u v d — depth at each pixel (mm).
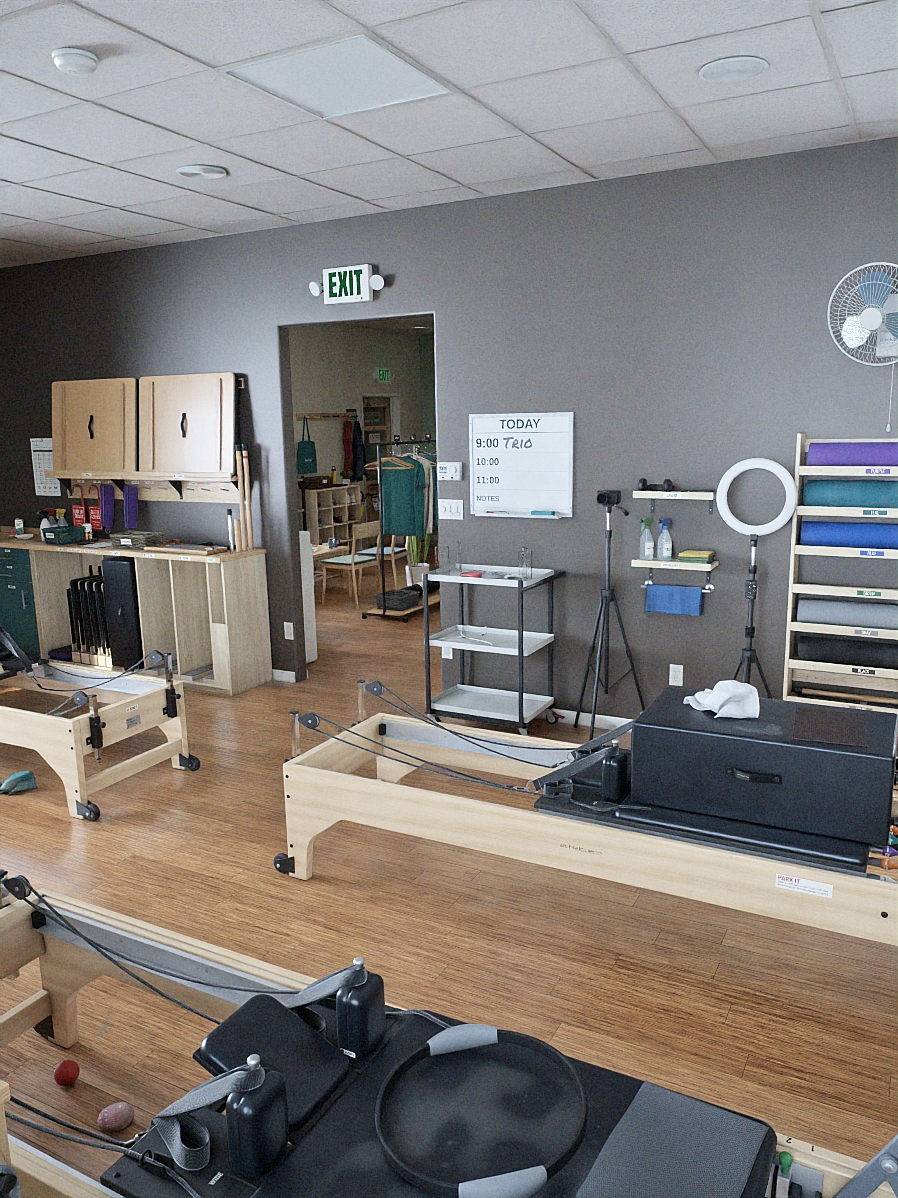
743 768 2681
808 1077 2374
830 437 4256
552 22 2729
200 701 5703
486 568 5181
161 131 3670
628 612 4883
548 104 3445
